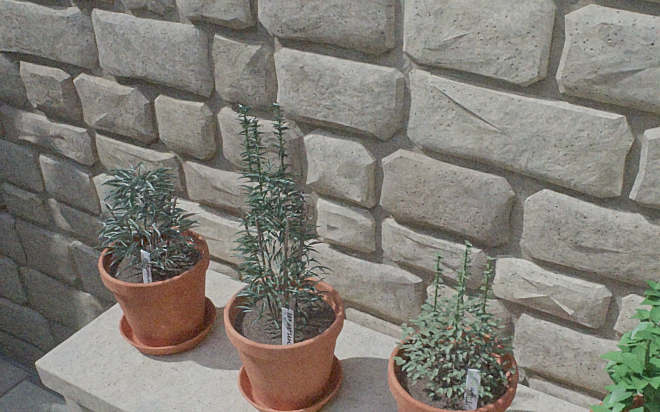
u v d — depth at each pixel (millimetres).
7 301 1762
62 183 1351
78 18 1094
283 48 934
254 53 960
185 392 1003
